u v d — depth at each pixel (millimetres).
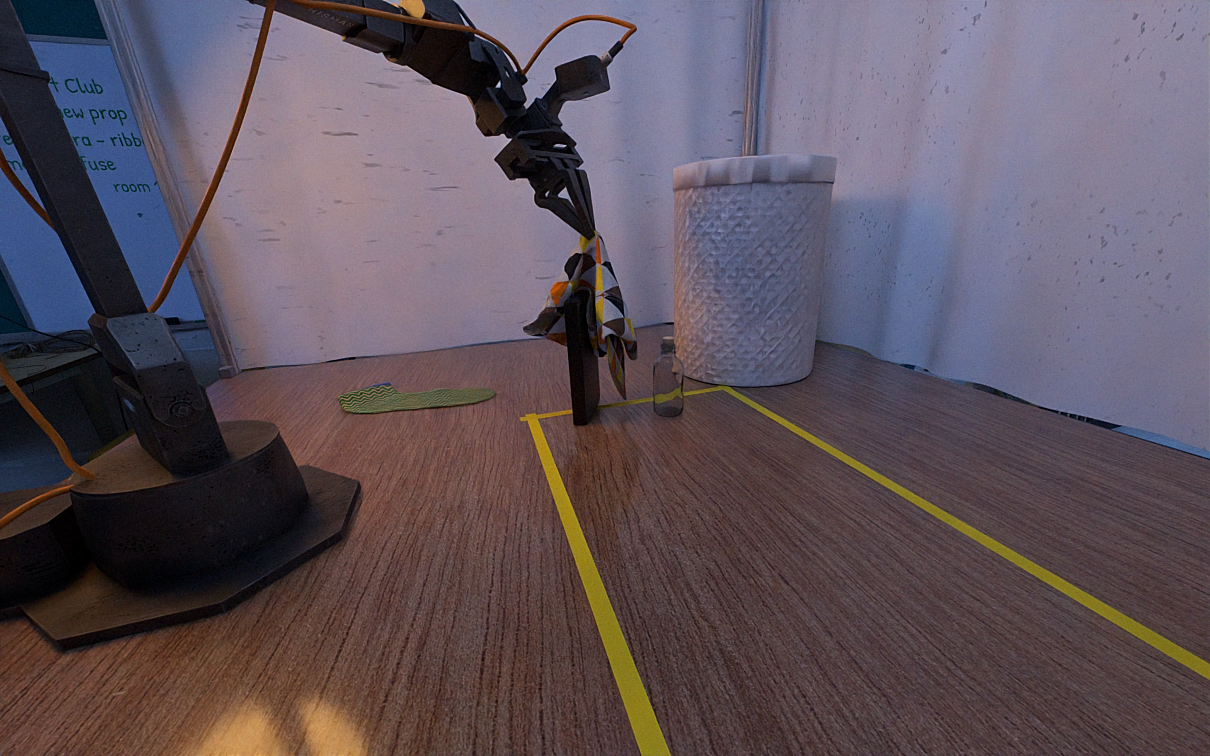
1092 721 227
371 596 322
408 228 898
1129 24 475
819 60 855
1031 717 230
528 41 865
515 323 1032
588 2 883
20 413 1710
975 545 350
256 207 807
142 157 1589
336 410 664
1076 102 527
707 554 351
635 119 980
